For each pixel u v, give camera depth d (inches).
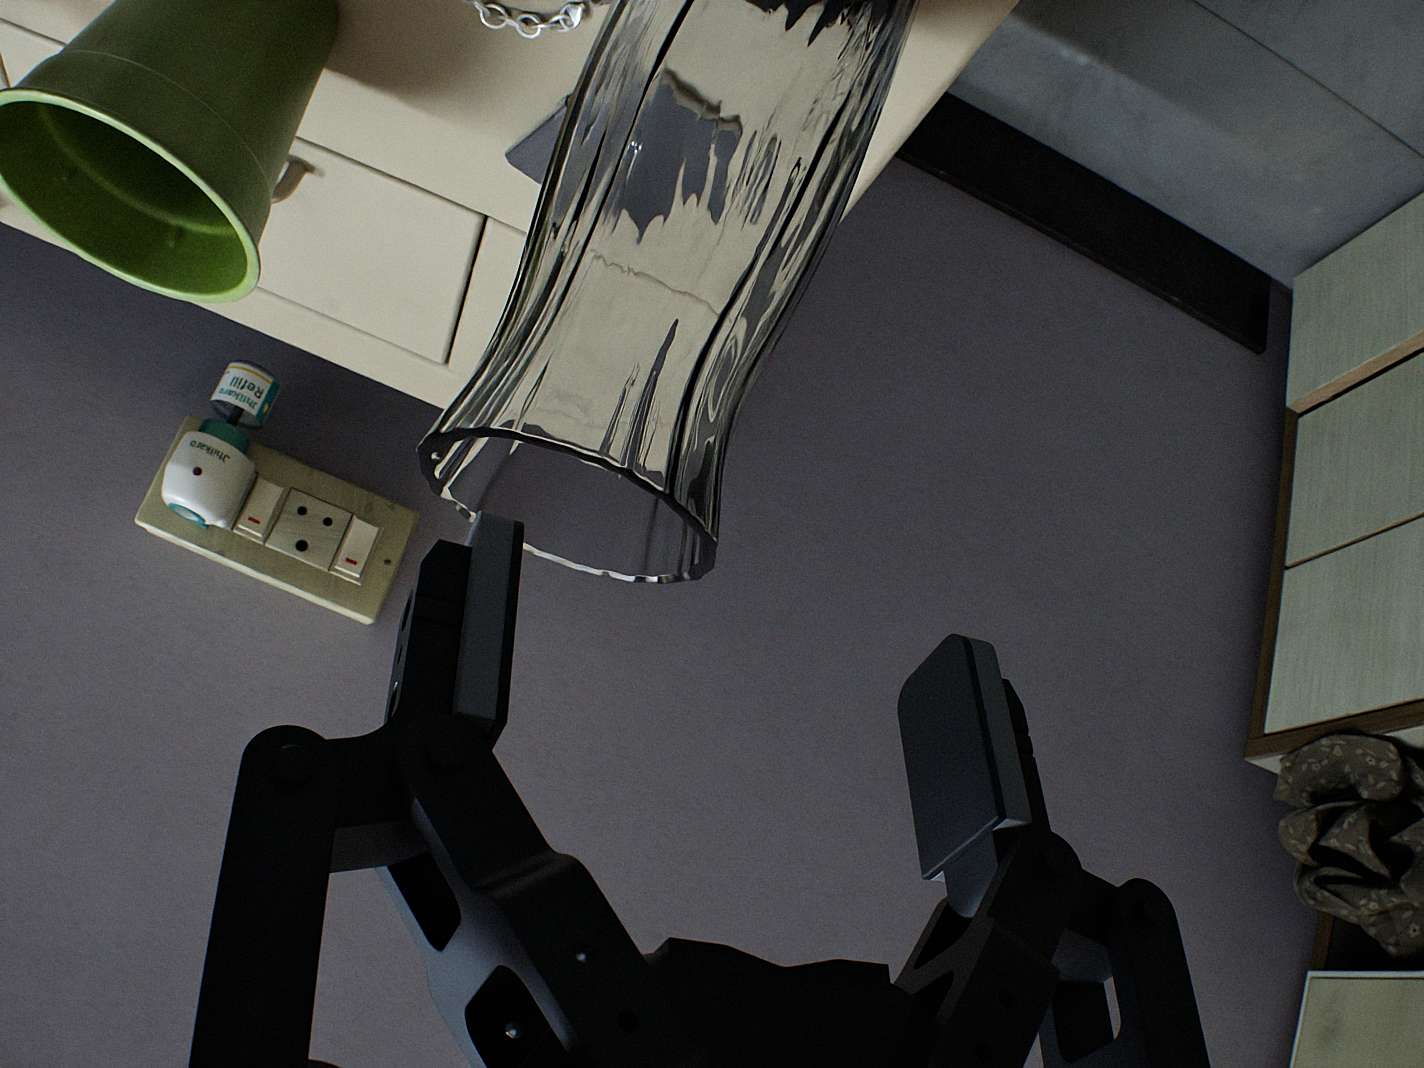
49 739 27.94
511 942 4.99
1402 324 37.34
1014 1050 5.55
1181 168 43.03
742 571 35.55
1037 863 6.70
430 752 5.50
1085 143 43.62
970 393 40.14
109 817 27.91
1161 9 36.73
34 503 29.46
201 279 16.80
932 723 7.85
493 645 6.18
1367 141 38.42
